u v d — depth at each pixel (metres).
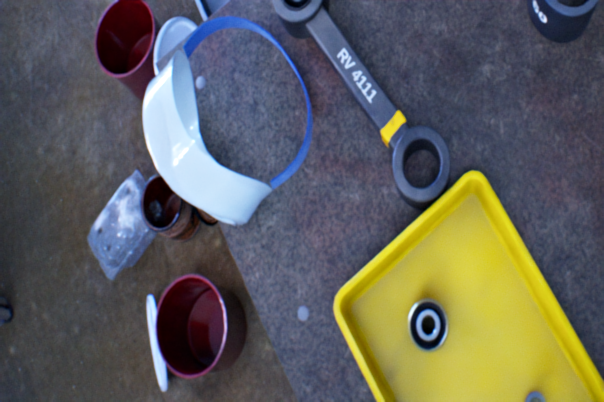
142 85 1.400
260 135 0.629
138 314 1.311
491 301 0.566
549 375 0.541
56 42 1.541
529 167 0.611
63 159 1.434
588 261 0.578
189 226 1.321
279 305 0.572
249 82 0.648
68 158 1.435
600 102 0.631
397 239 0.558
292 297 0.574
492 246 0.583
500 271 0.575
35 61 1.524
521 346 0.551
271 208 0.604
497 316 0.561
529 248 0.585
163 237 1.370
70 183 1.414
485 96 0.637
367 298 0.569
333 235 0.594
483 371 0.544
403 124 0.597
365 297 0.570
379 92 0.608
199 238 1.369
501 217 0.562
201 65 0.656
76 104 1.482
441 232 0.589
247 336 1.296
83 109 1.477
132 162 1.431
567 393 0.535
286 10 0.631
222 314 1.308
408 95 0.640
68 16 1.566
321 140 0.626
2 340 1.283
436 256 0.581
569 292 0.569
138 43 1.530
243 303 1.320
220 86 0.647
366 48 0.658
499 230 0.584
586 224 0.590
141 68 1.350
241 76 0.651
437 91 0.640
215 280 1.337
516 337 0.554
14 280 1.332
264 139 0.627
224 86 0.647
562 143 0.618
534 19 0.653
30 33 1.552
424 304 0.532
